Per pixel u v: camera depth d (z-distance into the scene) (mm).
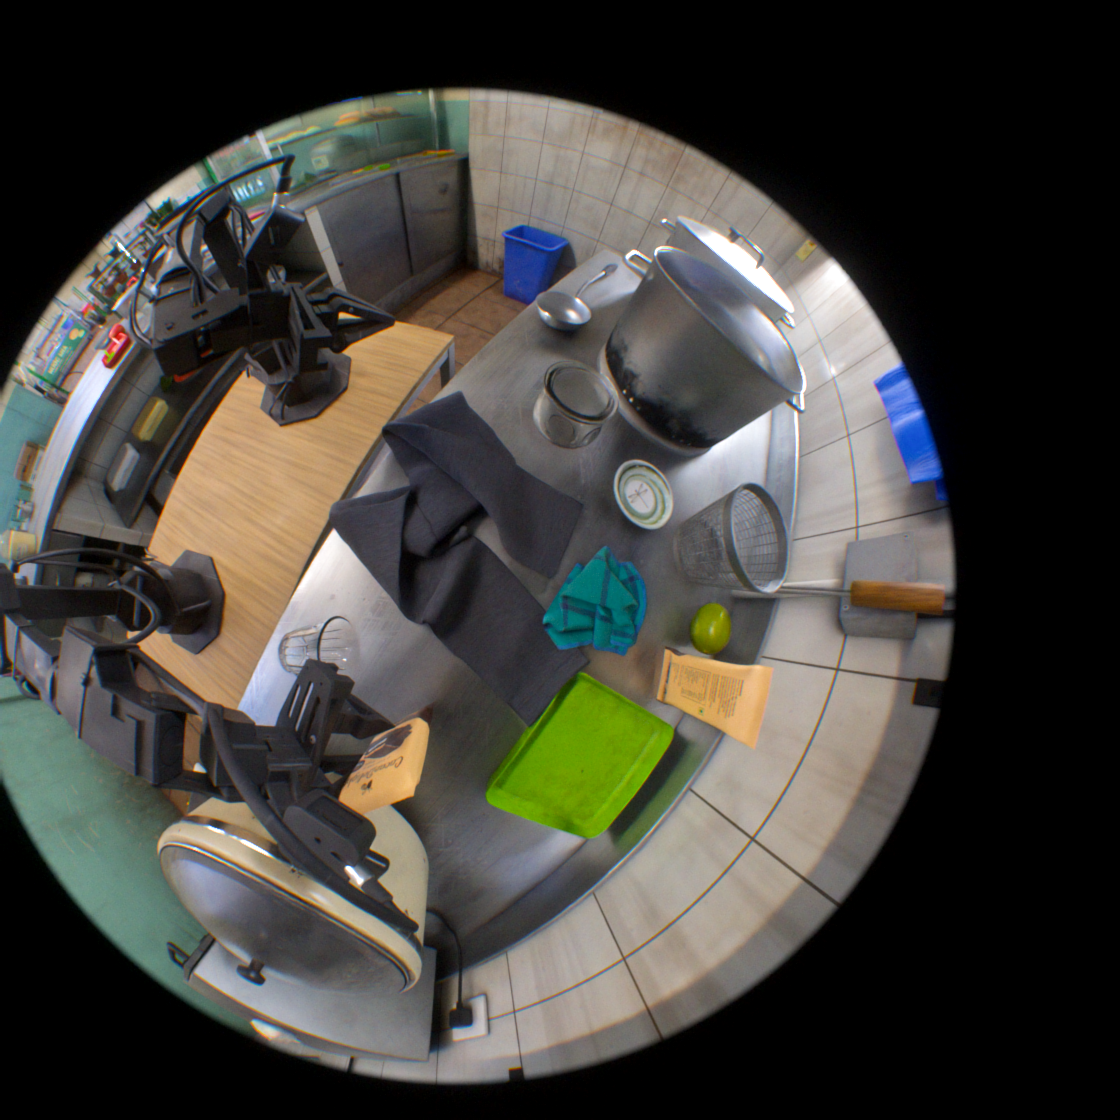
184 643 441
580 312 343
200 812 162
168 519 464
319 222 476
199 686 445
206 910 92
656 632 338
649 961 96
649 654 336
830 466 198
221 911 95
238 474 467
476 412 353
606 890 229
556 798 324
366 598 341
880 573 88
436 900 315
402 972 113
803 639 199
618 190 380
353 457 467
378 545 313
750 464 352
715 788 215
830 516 195
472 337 1207
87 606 203
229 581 456
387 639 338
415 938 143
